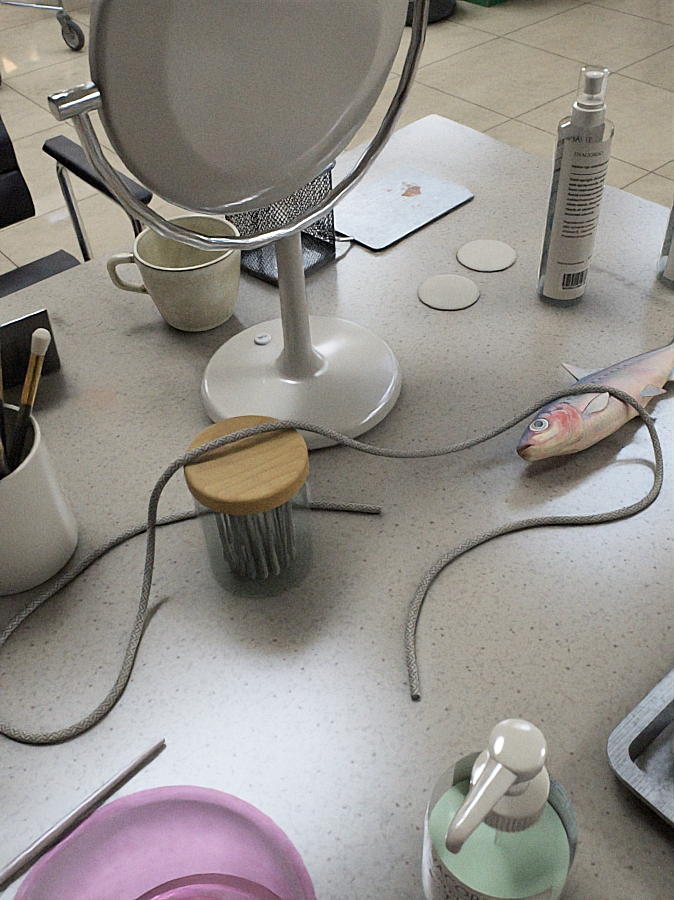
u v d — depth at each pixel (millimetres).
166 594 559
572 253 726
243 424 531
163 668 519
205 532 569
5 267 2597
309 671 513
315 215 609
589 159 668
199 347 746
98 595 560
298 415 650
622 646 516
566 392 629
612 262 813
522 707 491
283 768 471
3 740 490
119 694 506
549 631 526
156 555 582
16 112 3428
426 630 530
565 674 505
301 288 630
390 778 464
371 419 652
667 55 3555
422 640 525
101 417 686
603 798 452
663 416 658
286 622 539
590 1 4068
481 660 514
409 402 683
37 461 525
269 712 495
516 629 528
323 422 645
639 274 797
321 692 503
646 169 2862
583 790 455
